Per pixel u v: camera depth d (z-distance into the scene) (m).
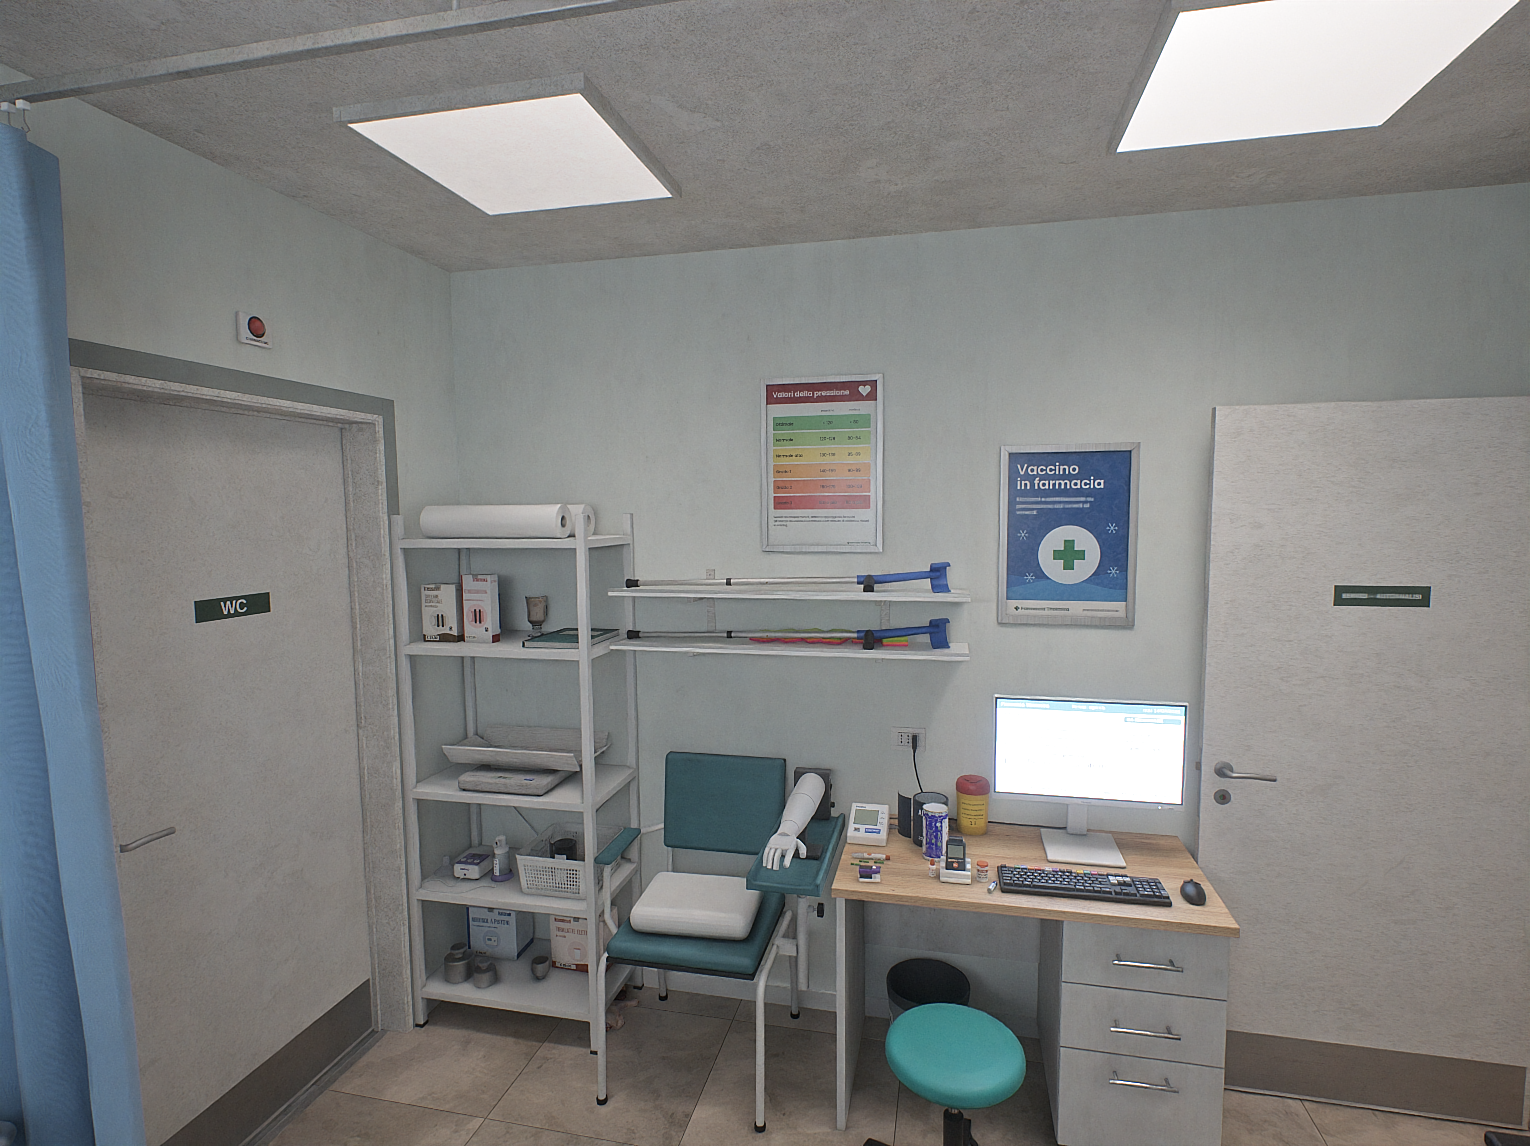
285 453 2.394
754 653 2.551
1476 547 2.198
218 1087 2.198
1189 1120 2.101
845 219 2.457
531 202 2.226
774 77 1.645
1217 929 2.016
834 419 2.694
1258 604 2.331
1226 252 2.395
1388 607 2.258
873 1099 2.445
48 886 1.309
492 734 3.022
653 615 2.906
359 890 2.715
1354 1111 2.381
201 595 2.132
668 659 2.908
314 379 2.347
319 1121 2.375
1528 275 2.234
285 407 2.241
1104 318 2.485
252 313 2.137
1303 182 2.203
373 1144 2.287
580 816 3.043
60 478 1.262
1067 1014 2.148
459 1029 2.792
